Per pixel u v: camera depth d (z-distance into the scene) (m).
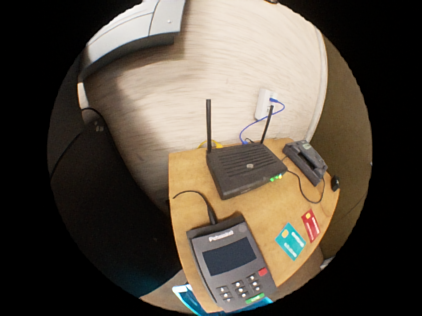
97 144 0.138
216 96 0.270
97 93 0.124
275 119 0.394
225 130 0.355
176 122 0.284
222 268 0.063
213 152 0.251
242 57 0.203
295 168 0.253
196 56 0.181
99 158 0.142
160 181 0.415
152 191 0.443
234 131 0.369
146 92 0.201
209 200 0.184
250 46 0.177
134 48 0.094
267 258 0.081
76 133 0.064
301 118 0.458
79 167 0.069
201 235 0.114
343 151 0.269
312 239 0.070
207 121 0.202
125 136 0.246
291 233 0.107
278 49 0.178
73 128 0.052
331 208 0.102
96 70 0.073
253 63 0.219
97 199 0.103
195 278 0.061
